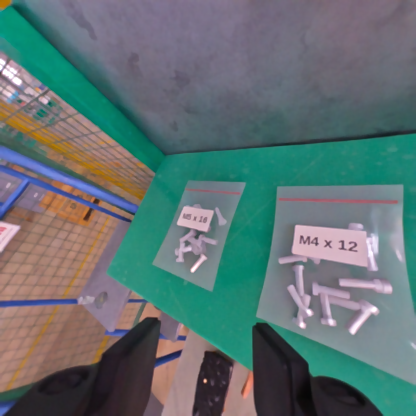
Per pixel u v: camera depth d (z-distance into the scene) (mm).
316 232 136
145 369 68
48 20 171
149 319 80
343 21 109
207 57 149
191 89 182
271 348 62
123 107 244
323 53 123
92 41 173
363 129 162
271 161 205
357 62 123
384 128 156
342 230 128
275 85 151
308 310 122
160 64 169
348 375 111
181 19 133
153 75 182
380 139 160
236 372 437
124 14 143
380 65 121
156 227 249
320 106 155
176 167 288
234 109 187
